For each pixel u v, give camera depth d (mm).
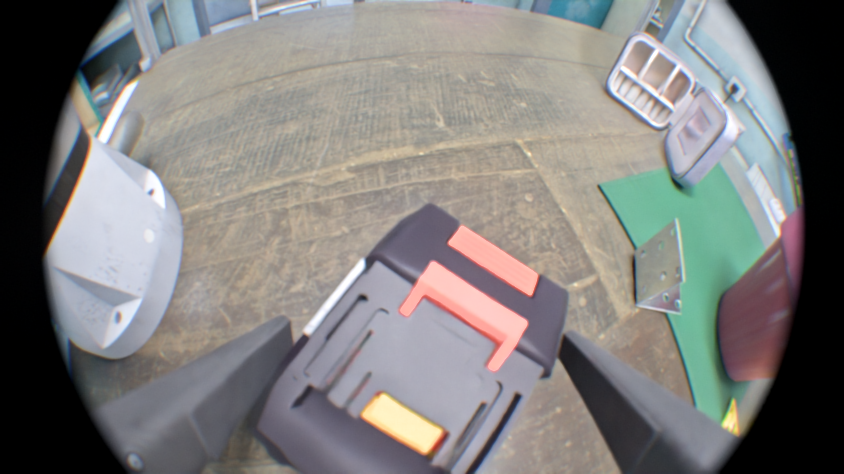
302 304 136
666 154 252
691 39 711
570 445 114
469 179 187
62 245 52
